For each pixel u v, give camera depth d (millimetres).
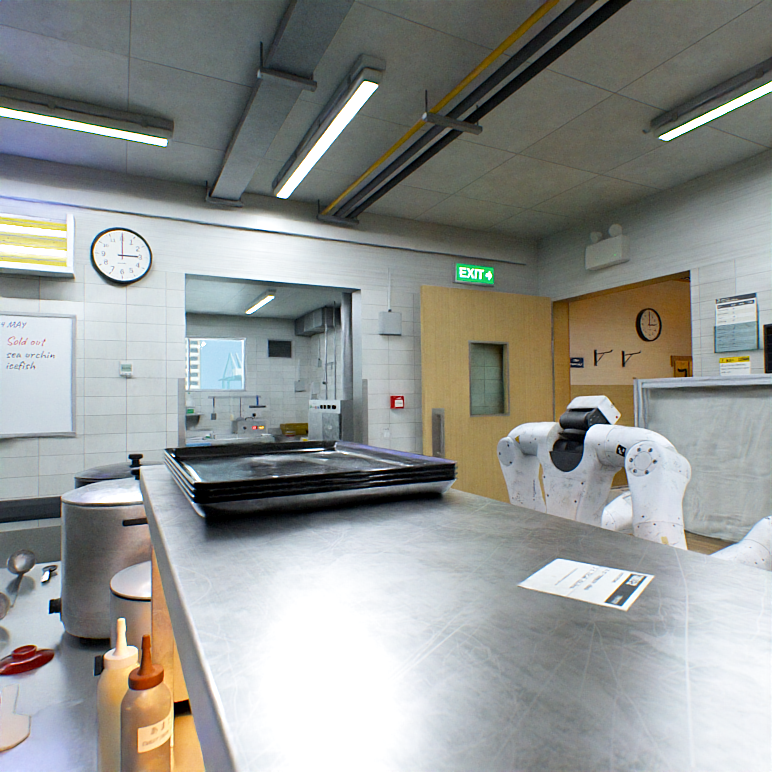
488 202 3401
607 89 2163
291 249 3310
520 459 1523
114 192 2873
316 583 286
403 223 3676
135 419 2888
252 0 1656
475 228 3922
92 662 1057
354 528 406
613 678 186
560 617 238
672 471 1108
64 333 2746
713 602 253
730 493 2135
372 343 3544
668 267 3219
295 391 8192
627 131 2510
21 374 2658
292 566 316
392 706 171
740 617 235
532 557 327
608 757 145
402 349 3645
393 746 151
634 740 152
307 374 8286
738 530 2112
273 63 1818
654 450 1129
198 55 1917
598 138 2574
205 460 702
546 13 1729
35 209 2708
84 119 2207
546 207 3505
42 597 1414
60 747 798
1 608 1271
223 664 199
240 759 147
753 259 2787
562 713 166
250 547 357
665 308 4903
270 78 1864
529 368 3924
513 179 3047
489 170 2921
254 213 3212
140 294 2916
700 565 308
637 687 180
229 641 218
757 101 2266
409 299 3681
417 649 209
